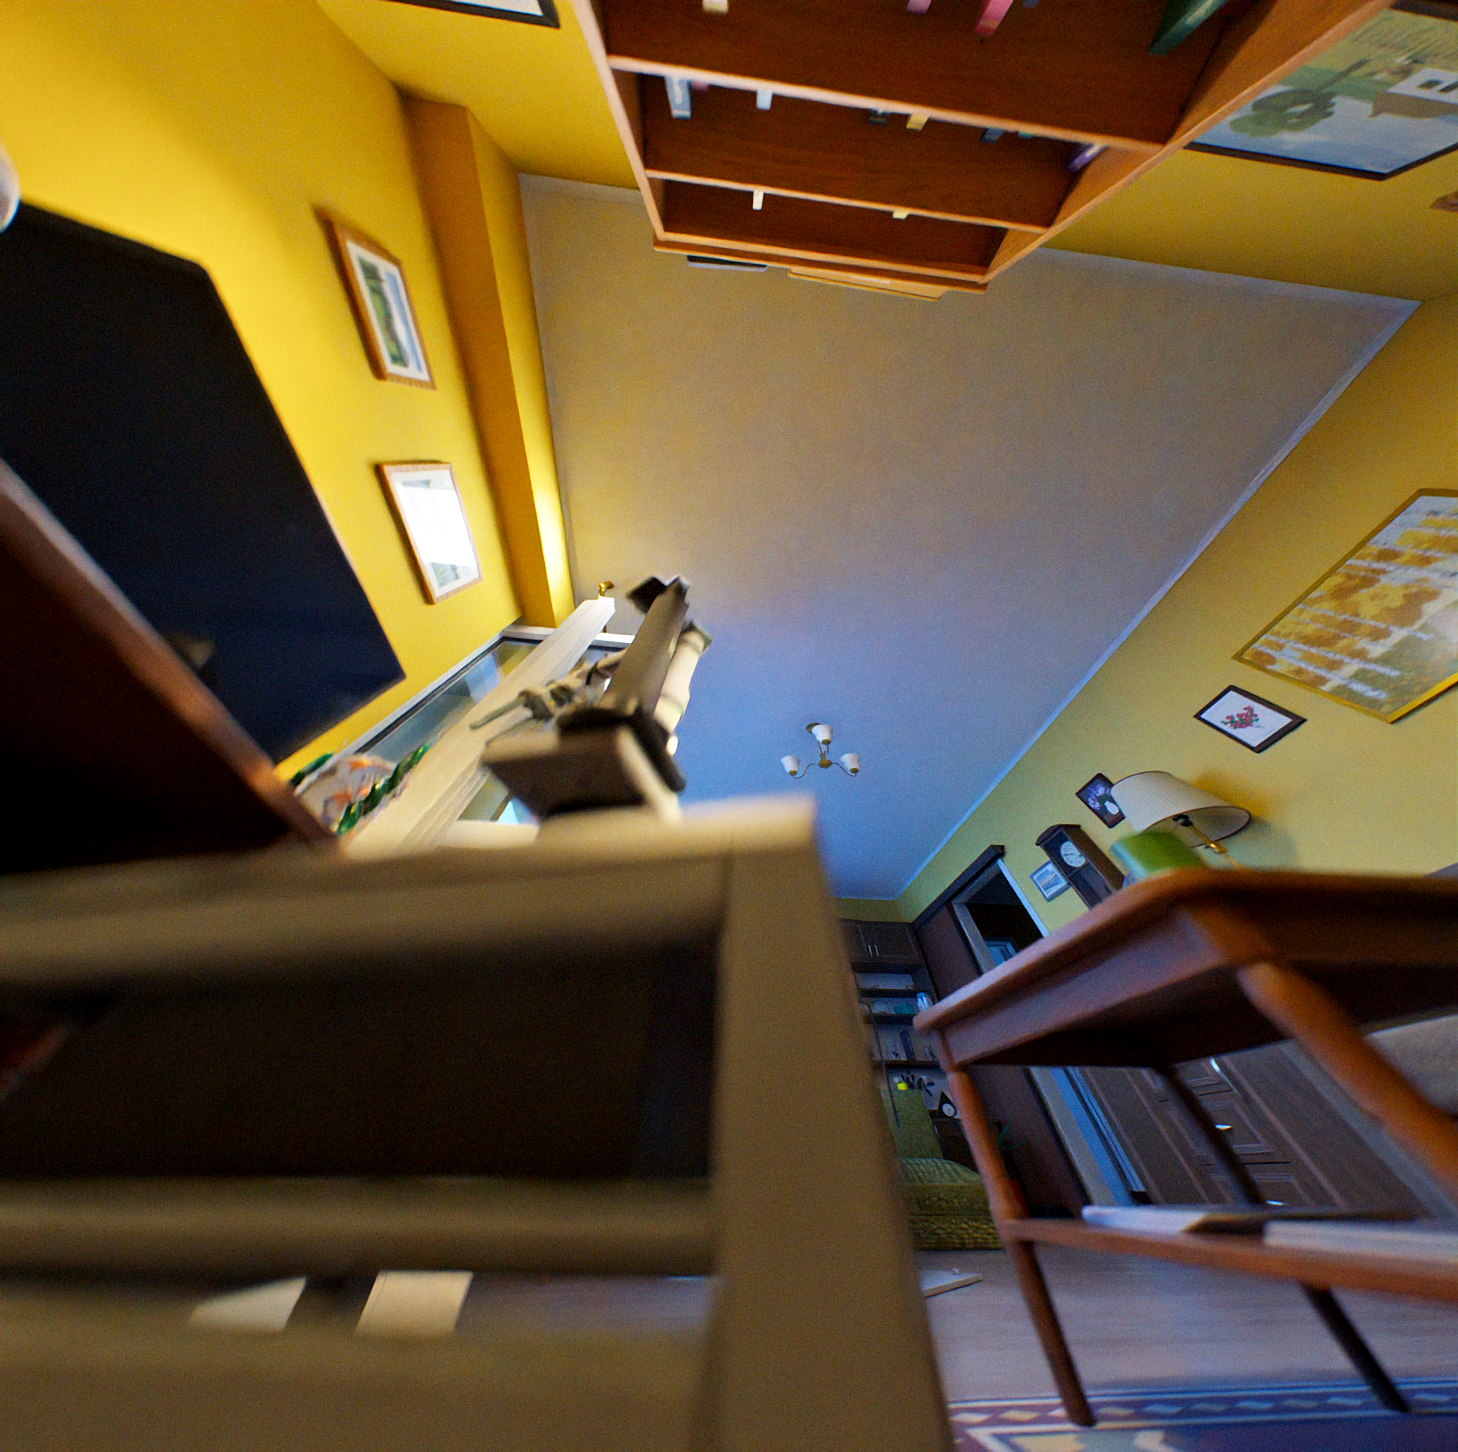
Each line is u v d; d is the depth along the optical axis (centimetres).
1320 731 163.8
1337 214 112.2
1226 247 131.7
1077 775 266.6
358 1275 28.7
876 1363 6.0
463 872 15.7
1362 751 152.8
